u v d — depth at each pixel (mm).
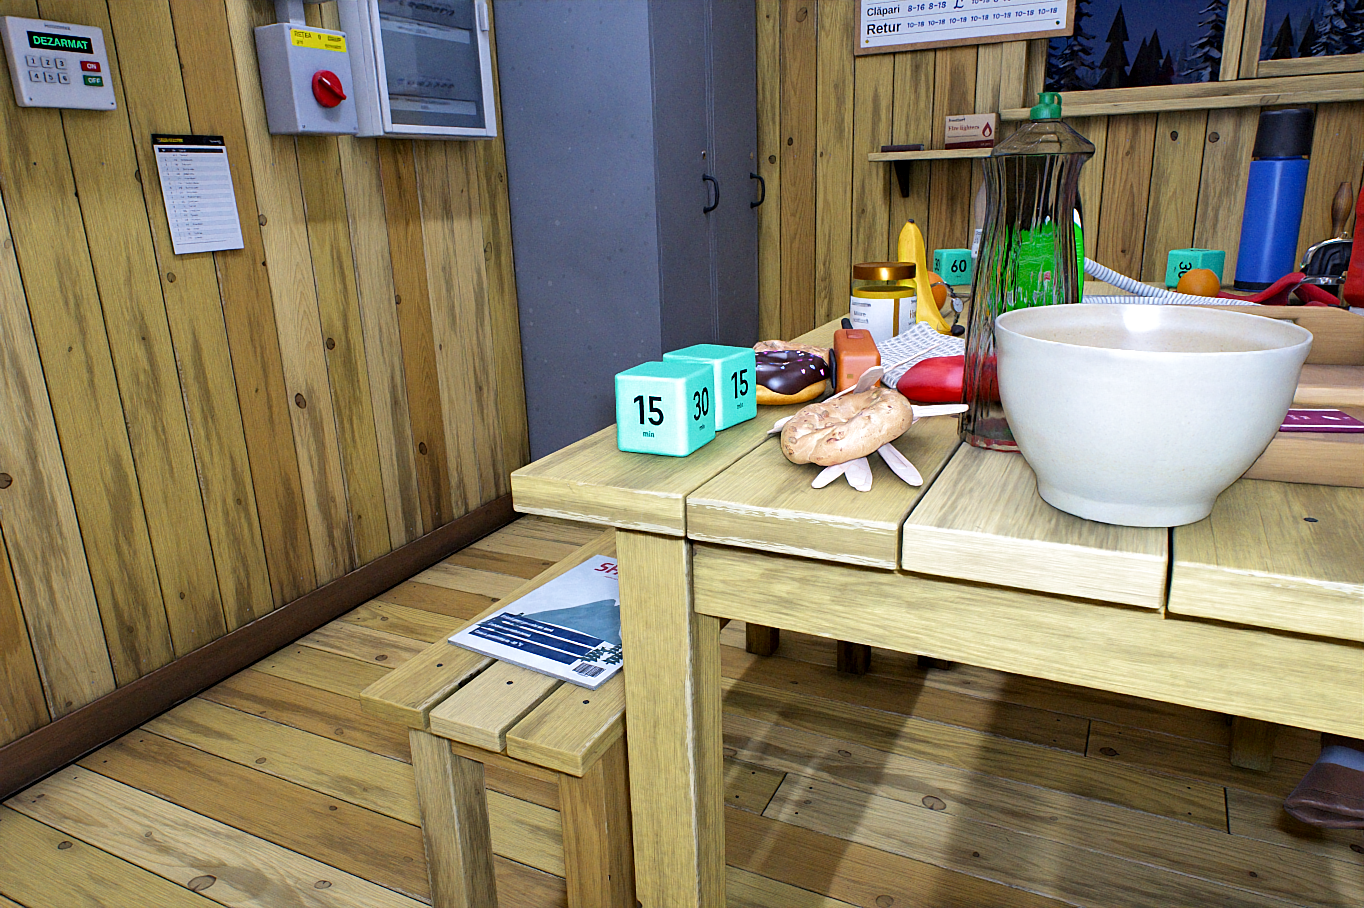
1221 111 2395
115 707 1698
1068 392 489
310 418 2044
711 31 2579
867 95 2772
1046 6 2493
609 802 924
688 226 2569
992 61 2599
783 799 1472
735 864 1336
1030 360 505
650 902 795
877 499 580
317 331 2037
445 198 2358
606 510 631
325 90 1862
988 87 2622
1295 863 1301
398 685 969
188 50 1708
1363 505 542
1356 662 514
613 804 932
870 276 1004
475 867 1063
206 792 1539
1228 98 2344
